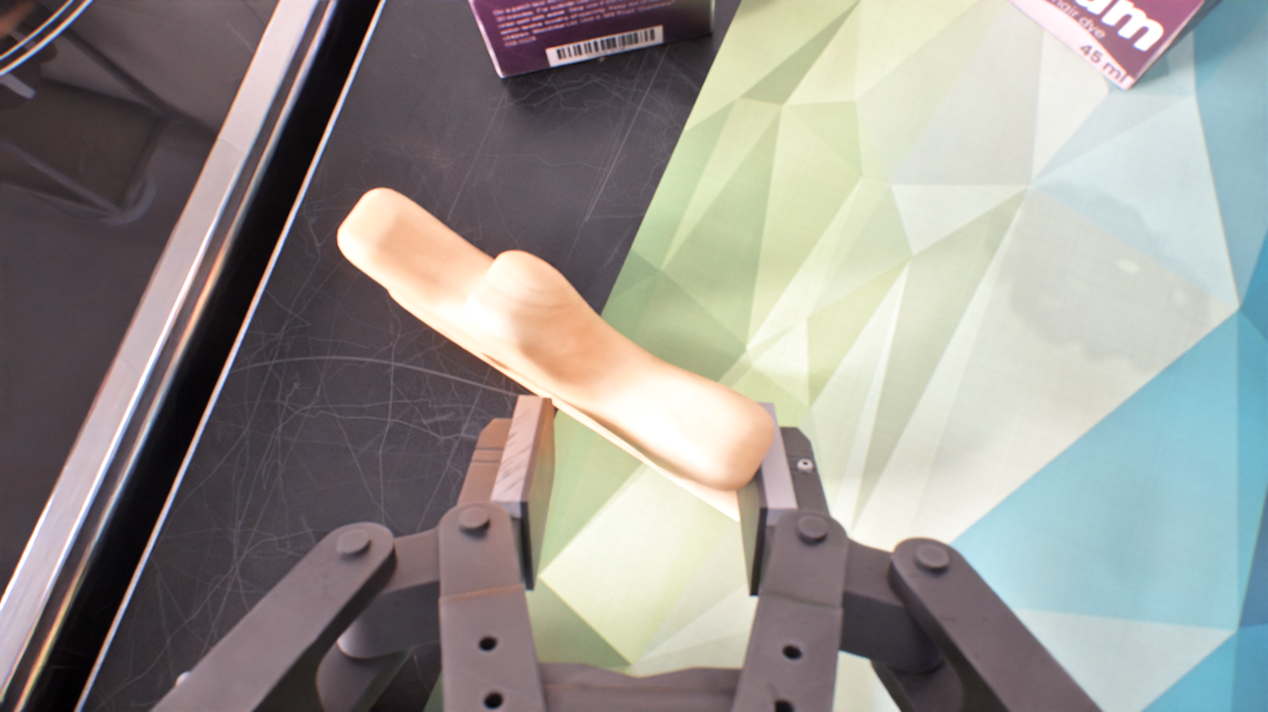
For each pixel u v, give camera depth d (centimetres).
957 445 21.1
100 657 21.3
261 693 10.8
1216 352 21.3
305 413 22.6
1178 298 21.7
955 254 22.3
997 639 11.8
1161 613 19.9
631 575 20.8
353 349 22.9
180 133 23.1
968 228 22.4
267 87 23.2
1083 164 22.7
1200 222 22.1
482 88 24.6
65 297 22.1
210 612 21.4
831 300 22.2
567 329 15.3
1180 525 20.3
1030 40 23.7
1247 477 20.5
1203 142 22.6
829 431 21.3
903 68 23.7
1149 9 20.7
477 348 18.8
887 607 13.1
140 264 22.2
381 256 16.9
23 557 20.4
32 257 22.5
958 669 11.8
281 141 24.0
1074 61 23.4
